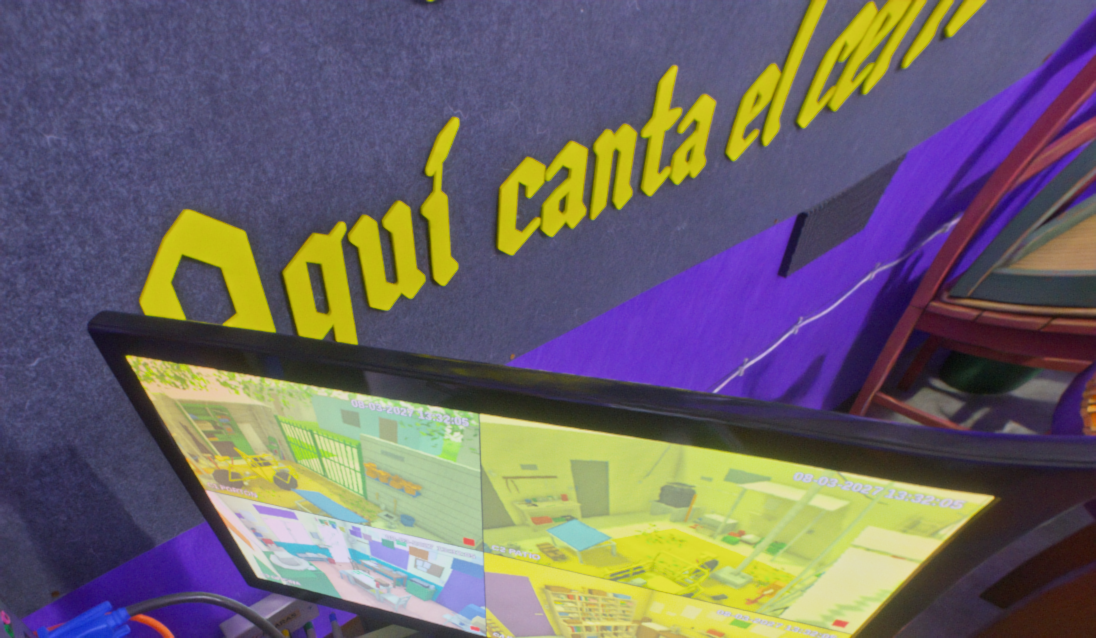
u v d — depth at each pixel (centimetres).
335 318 59.2
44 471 51.5
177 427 38.2
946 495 23.8
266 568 50.6
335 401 31.4
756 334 125.1
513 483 31.8
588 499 30.9
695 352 113.7
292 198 50.6
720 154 80.3
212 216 47.7
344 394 30.7
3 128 37.7
